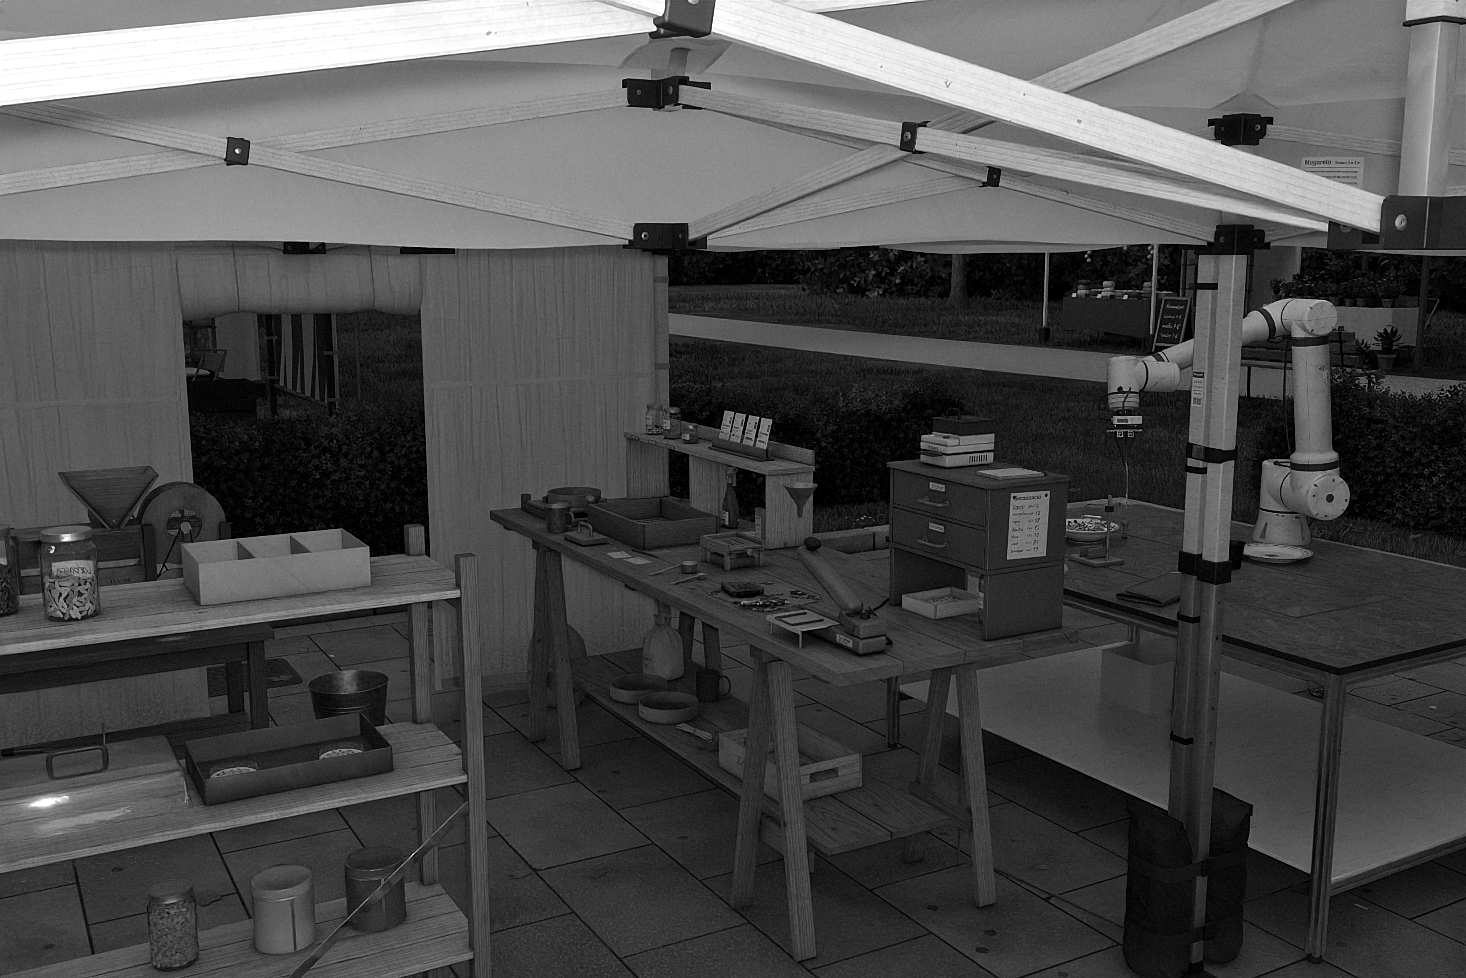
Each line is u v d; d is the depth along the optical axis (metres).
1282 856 3.706
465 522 5.652
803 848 3.616
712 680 4.749
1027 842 4.341
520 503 5.766
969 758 3.892
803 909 3.610
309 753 2.705
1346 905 3.920
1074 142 1.014
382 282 5.313
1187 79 2.961
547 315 5.704
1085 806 4.623
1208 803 3.463
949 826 4.463
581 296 5.760
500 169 2.373
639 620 6.134
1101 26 2.610
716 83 2.551
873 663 3.305
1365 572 4.469
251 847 4.314
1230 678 5.257
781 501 4.565
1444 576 4.413
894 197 2.746
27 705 4.930
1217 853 3.527
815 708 5.622
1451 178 2.810
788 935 3.750
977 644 3.464
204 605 2.423
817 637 3.529
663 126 2.512
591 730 5.366
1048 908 3.904
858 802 3.894
